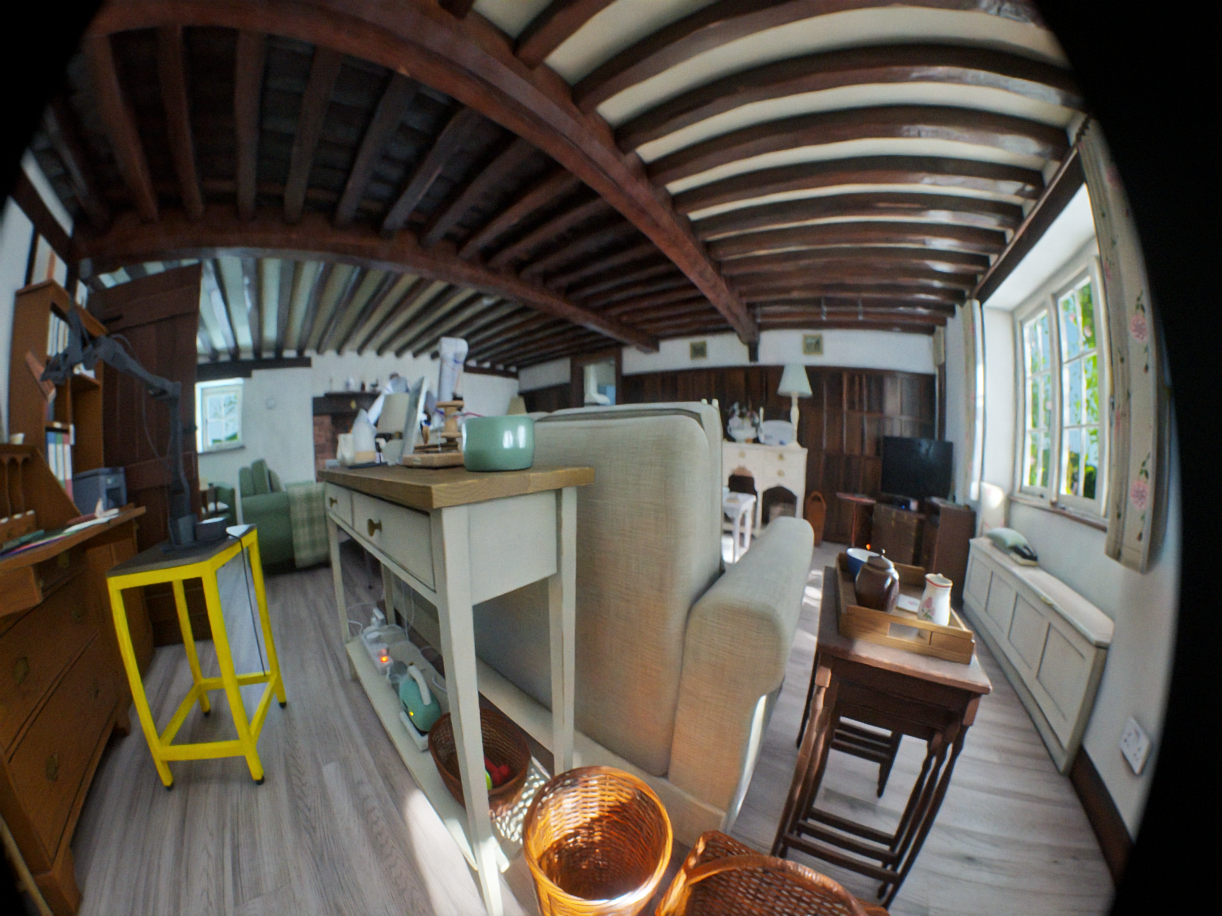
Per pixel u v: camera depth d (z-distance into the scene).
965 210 0.814
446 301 3.316
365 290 2.870
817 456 3.619
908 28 0.342
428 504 0.435
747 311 3.340
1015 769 0.489
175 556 0.643
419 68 0.767
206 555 0.677
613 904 0.438
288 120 0.874
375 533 0.734
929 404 2.522
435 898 0.661
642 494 0.642
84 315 0.494
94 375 0.709
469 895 0.684
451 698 0.531
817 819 0.664
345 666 1.540
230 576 2.527
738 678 0.570
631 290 3.235
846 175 1.129
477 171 1.603
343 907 0.573
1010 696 0.769
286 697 1.237
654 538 0.637
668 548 0.621
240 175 0.928
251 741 0.794
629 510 0.667
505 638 1.041
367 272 2.386
